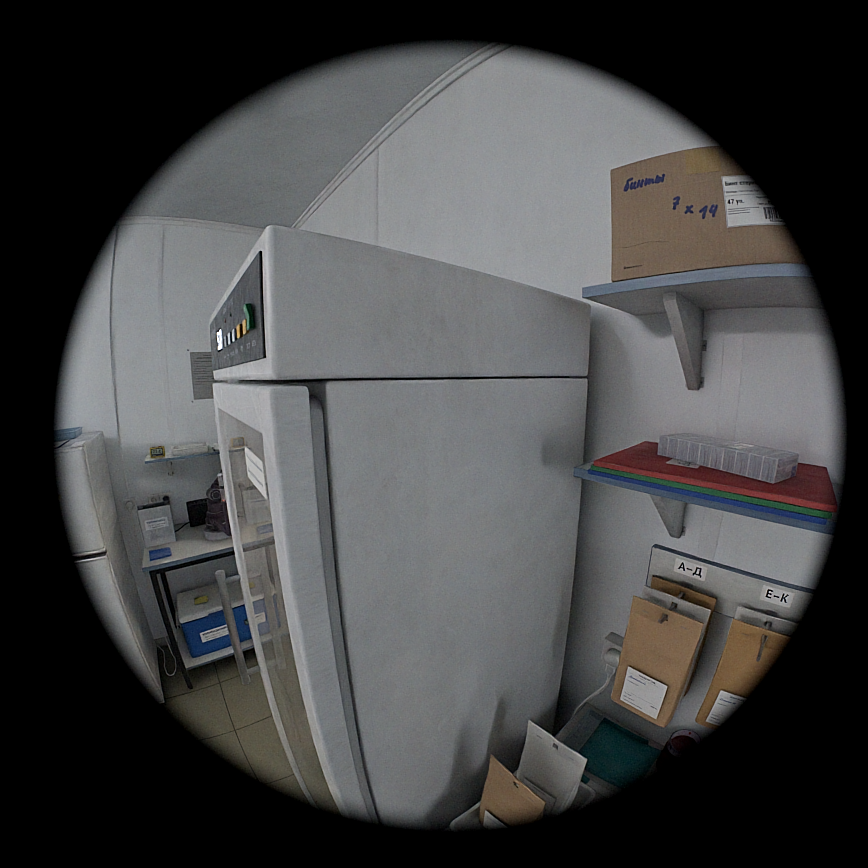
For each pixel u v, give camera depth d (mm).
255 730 1499
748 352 525
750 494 369
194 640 1772
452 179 1000
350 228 1531
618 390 712
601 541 779
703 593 602
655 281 439
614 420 727
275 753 1385
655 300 519
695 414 604
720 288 416
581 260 735
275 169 1448
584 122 667
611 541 760
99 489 1426
